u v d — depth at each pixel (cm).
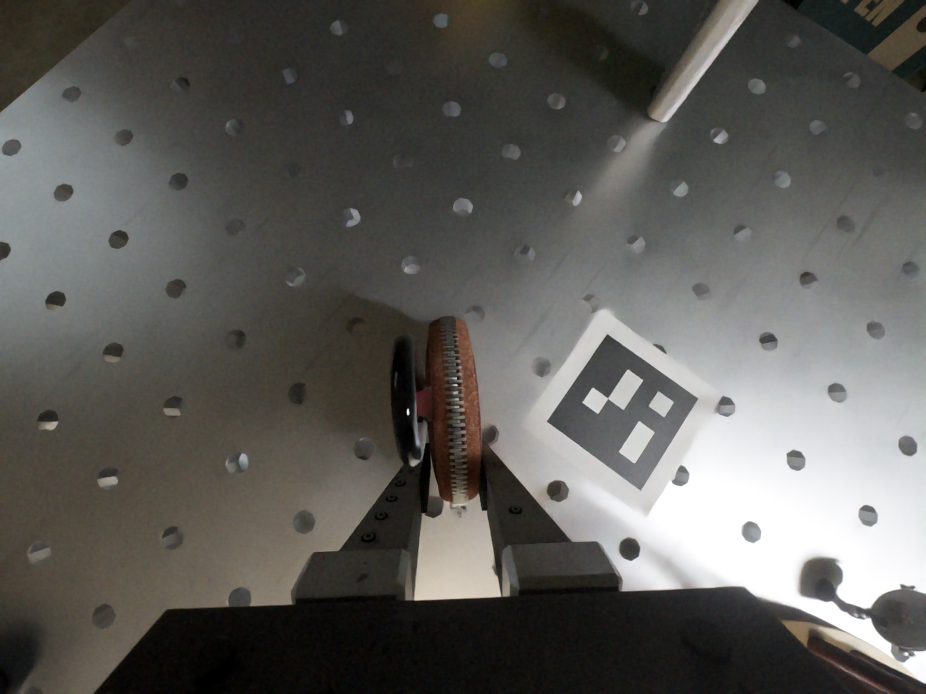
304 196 22.4
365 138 23.1
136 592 18.8
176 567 19.0
